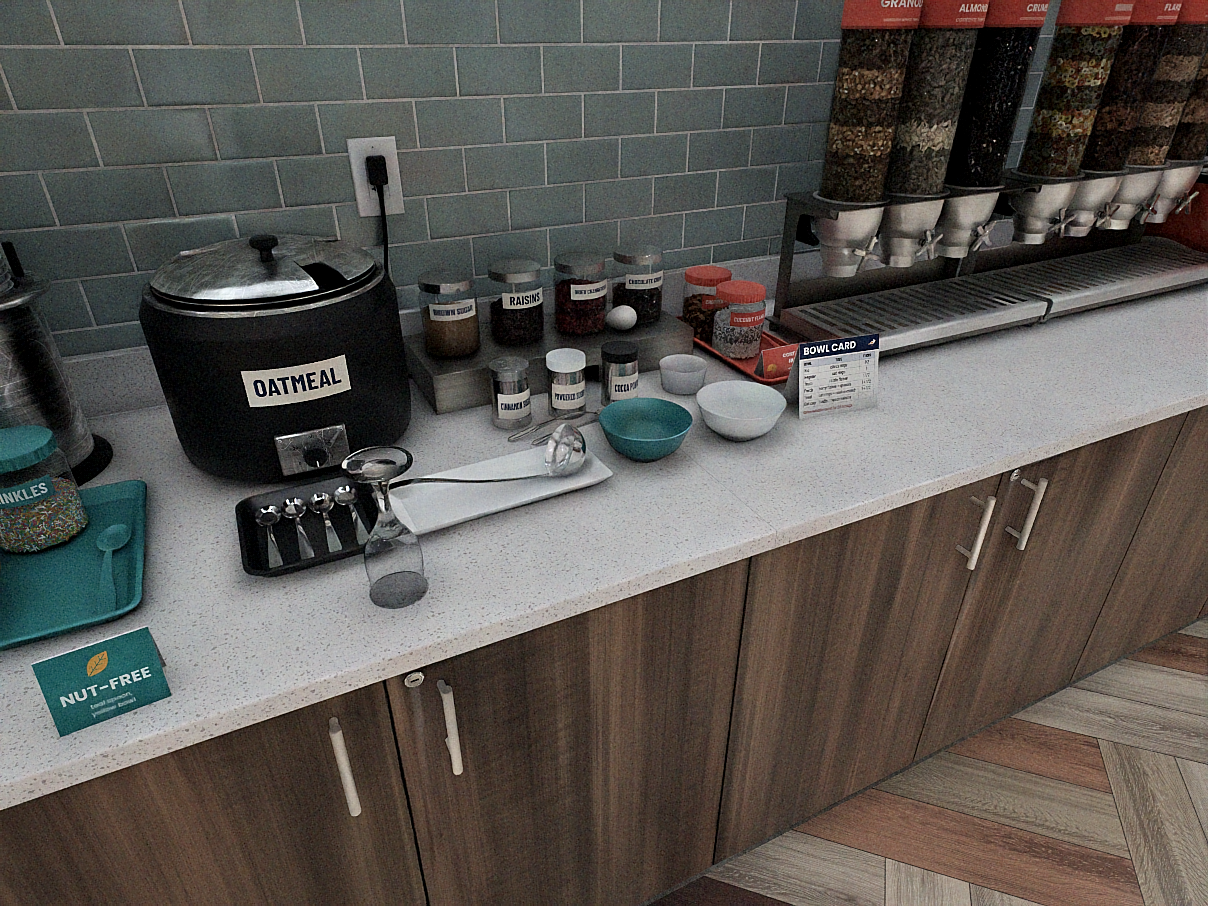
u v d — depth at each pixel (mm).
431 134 1291
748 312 1457
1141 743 1736
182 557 921
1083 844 1525
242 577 889
